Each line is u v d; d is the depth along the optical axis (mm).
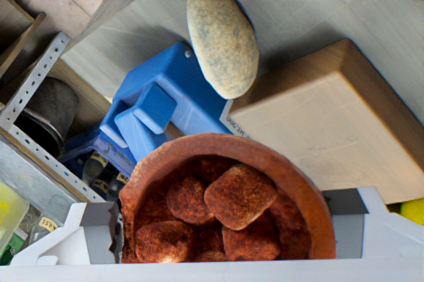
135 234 172
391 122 399
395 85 408
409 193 432
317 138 441
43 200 1739
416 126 415
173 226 170
